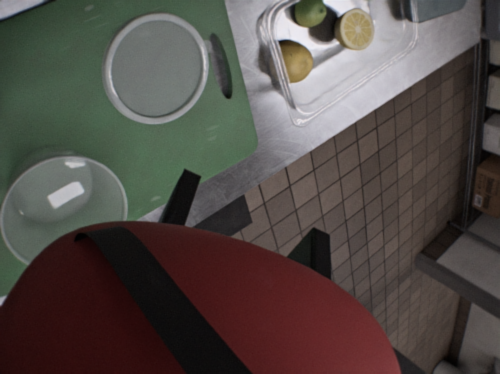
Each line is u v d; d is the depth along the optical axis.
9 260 0.406
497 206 2.797
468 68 2.558
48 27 0.347
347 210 2.322
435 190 2.901
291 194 1.995
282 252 2.124
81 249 0.056
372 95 0.666
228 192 0.565
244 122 0.521
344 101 0.631
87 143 0.413
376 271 2.826
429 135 2.558
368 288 2.858
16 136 0.367
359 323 0.061
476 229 3.173
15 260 0.410
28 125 0.370
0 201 0.379
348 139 2.088
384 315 3.229
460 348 4.815
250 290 0.054
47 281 0.052
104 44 0.384
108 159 0.434
